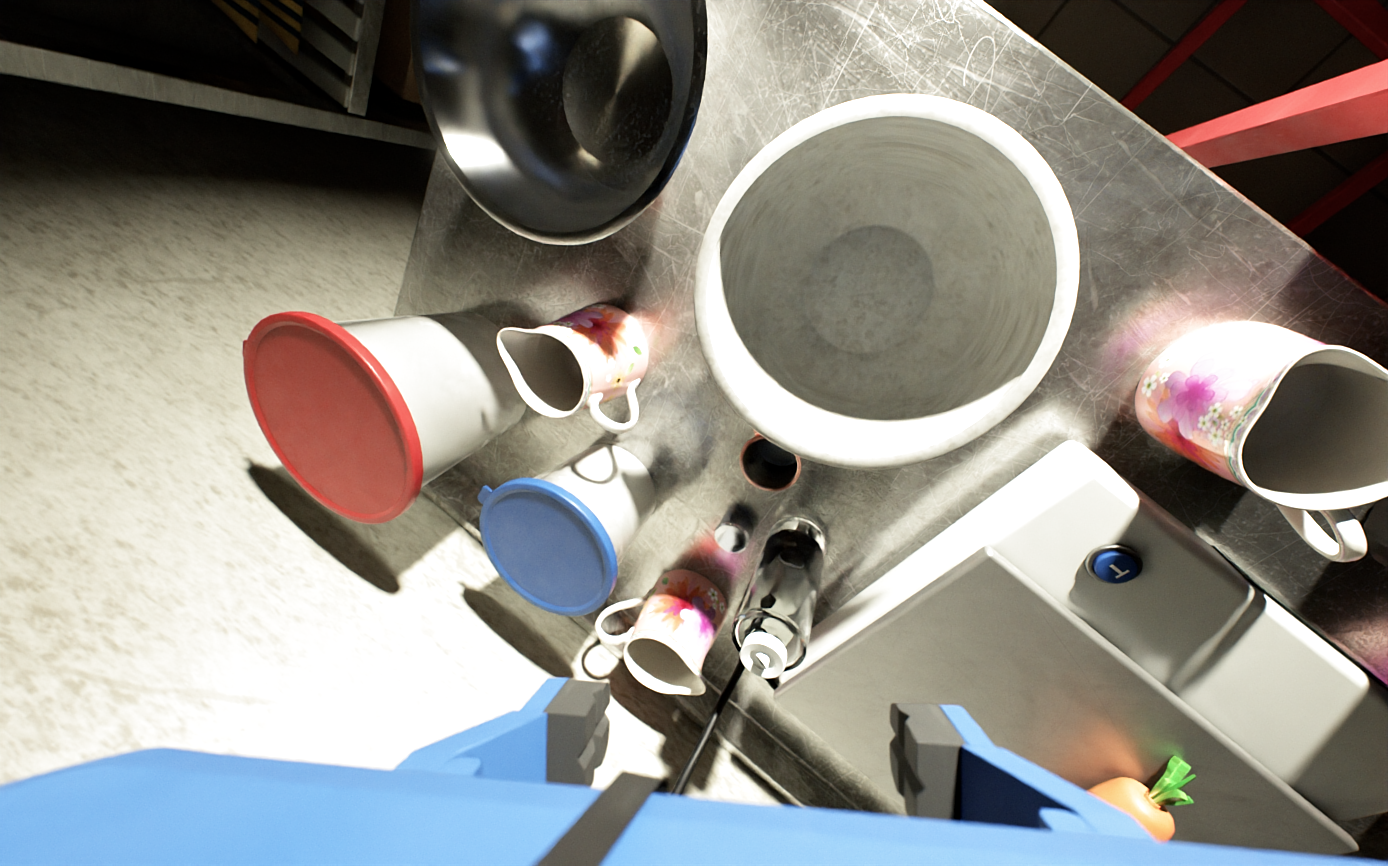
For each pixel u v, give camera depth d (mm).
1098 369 321
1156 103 890
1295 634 286
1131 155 277
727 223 288
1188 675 315
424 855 54
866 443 320
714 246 292
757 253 335
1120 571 299
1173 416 281
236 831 57
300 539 454
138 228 599
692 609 469
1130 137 275
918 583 363
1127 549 297
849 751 425
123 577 370
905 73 299
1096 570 305
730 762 531
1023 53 277
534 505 385
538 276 442
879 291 347
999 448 360
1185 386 275
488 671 463
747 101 334
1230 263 280
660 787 70
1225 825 329
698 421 441
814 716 424
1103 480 291
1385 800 302
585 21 346
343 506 408
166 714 333
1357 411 255
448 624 473
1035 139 289
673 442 459
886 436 319
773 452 425
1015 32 275
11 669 311
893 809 538
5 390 411
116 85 556
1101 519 299
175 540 403
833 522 431
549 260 432
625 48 346
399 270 827
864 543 428
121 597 361
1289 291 276
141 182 653
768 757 544
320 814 59
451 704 428
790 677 439
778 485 391
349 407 356
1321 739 302
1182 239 283
